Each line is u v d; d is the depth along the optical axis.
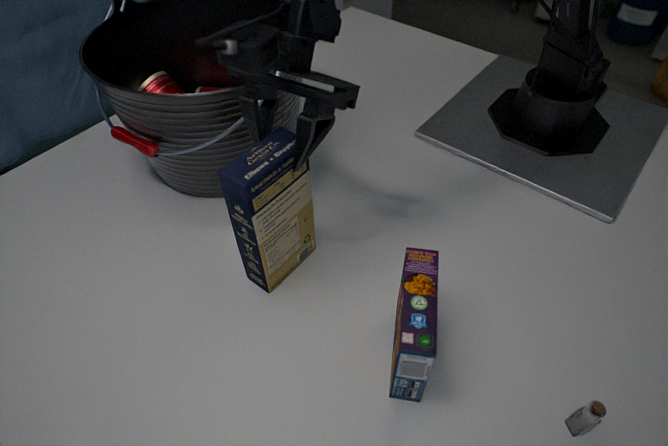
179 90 0.762
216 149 0.658
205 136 0.634
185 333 0.602
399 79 0.998
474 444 0.506
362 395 0.544
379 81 0.994
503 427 0.517
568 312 0.613
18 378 0.565
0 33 0.731
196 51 0.841
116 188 0.786
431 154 0.831
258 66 0.405
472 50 1.074
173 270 0.670
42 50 0.788
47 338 0.601
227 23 0.817
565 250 0.681
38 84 0.808
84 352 0.587
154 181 0.796
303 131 0.491
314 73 0.500
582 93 0.783
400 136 0.867
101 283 0.657
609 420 0.520
